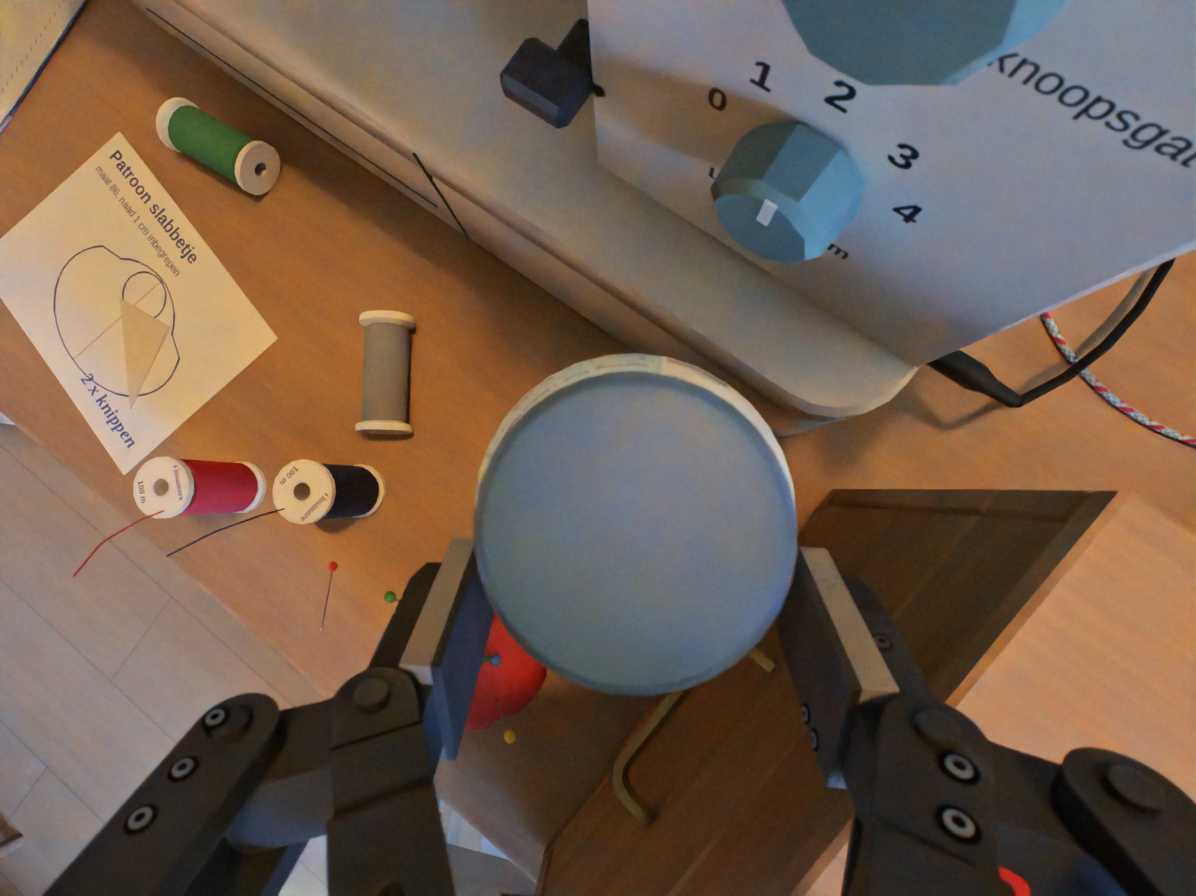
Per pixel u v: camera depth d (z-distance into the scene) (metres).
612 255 0.180
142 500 0.239
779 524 0.057
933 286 0.126
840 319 0.170
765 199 0.108
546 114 0.143
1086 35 0.068
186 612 1.087
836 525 0.218
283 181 0.300
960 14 0.059
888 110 0.094
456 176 0.190
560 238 0.183
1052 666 0.104
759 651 0.181
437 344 0.282
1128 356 0.242
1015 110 0.081
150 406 0.300
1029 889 0.074
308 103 0.229
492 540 0.061
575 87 0.140
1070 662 0.104
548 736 0.262
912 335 0.149
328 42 0.199
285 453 0.289
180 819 0.072
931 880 0.058
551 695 0.263
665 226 0.179
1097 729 0.102
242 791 0.077
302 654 0.280
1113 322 0.244
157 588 1.098
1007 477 0.245
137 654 1.093
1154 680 0.102
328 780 0.084
